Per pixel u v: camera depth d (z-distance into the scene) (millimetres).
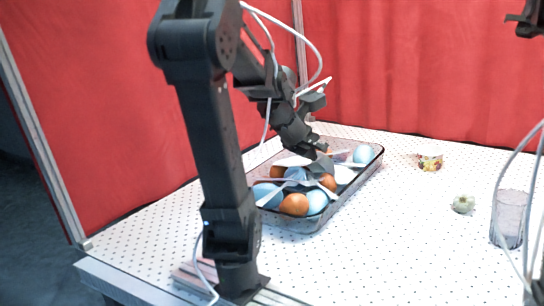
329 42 1319
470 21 1082
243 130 1222
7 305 1873
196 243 629
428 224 845
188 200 972
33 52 709
